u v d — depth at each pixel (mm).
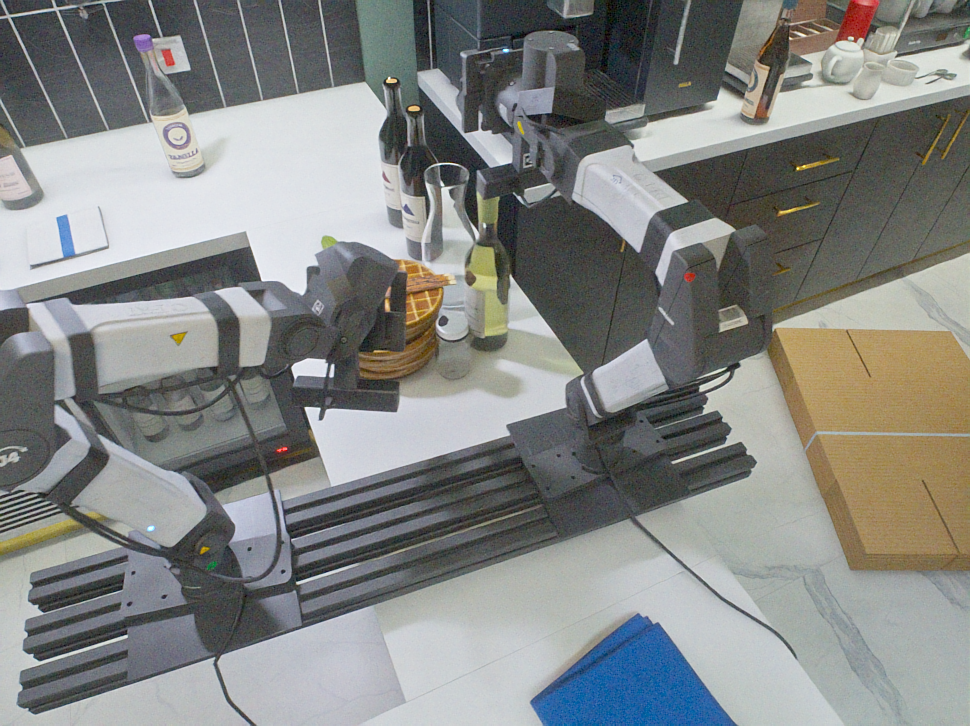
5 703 1533
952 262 2749
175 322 532
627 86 1663
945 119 1944
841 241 2248
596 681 729
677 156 1590
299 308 614
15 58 1449
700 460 914
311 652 1631
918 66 1857
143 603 750
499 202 1613
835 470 1895
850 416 2035
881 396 2093
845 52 1809
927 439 1974
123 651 728
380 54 1809
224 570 754
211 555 699
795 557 1817
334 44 1732
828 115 1730
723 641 781
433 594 820
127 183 1471
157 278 1376
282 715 1530
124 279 1345
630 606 811
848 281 2474
